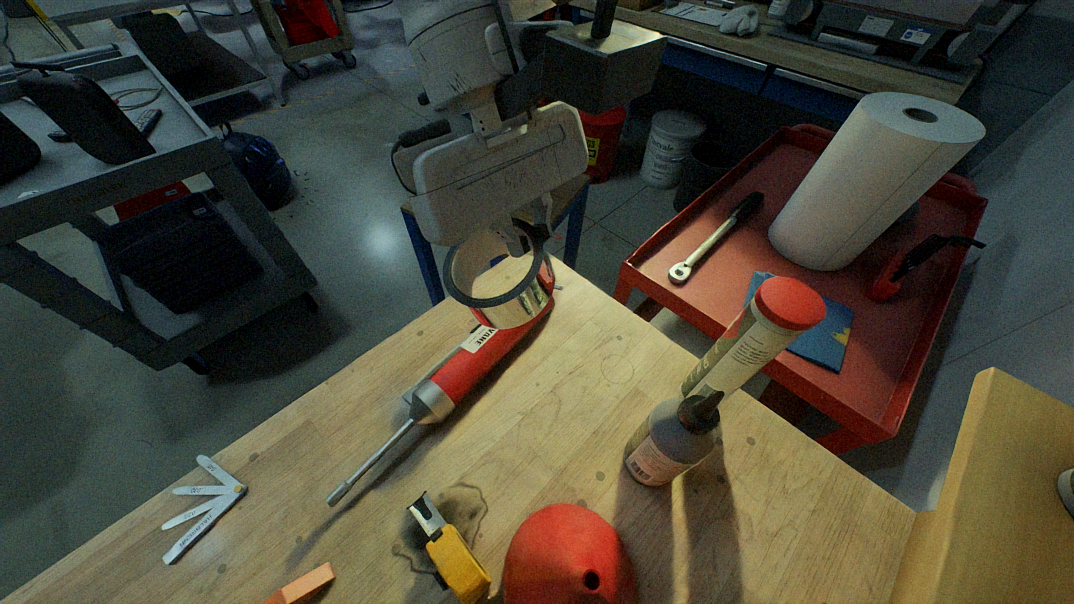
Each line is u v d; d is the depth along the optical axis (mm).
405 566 409
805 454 486
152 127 1197
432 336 593
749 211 830
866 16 1279
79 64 1417
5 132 993
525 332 565
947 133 545
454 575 350
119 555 414
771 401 944
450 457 480
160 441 1361
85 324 1106
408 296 1786
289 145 2613
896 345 647
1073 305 559
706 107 2208
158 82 1401
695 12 1627
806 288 354
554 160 356
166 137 1160
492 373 554
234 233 1411
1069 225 710
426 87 292
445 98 283
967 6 1159
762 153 1026
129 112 1257
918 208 810
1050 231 751
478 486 459
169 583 399
